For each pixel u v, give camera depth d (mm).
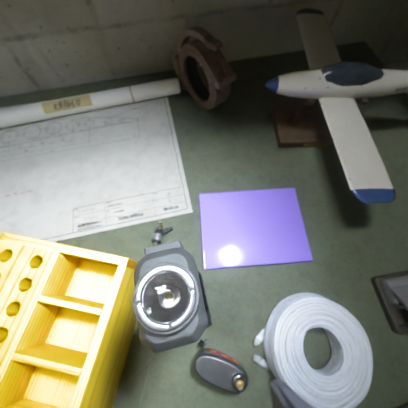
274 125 610
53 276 319
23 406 289
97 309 295
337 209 528
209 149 584
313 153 587
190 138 596
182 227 501
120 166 556
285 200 522
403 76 468
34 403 299
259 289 455
